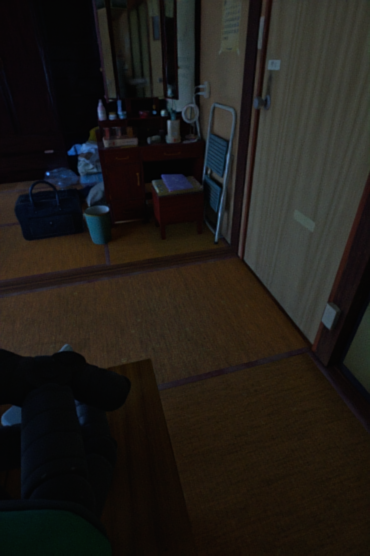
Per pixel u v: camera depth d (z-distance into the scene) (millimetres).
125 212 2376
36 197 2160
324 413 1146
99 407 127
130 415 414
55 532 66
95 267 1976
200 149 2283
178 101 2907
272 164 1491
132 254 2104
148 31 2084
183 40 2475
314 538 842
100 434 145
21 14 2672
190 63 2405
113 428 399
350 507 901
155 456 370
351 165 1019
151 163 2618
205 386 1249
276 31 1283
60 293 1759
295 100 1241
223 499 921
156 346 1428
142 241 2254
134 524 314
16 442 131
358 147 979
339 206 1105
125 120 2292
